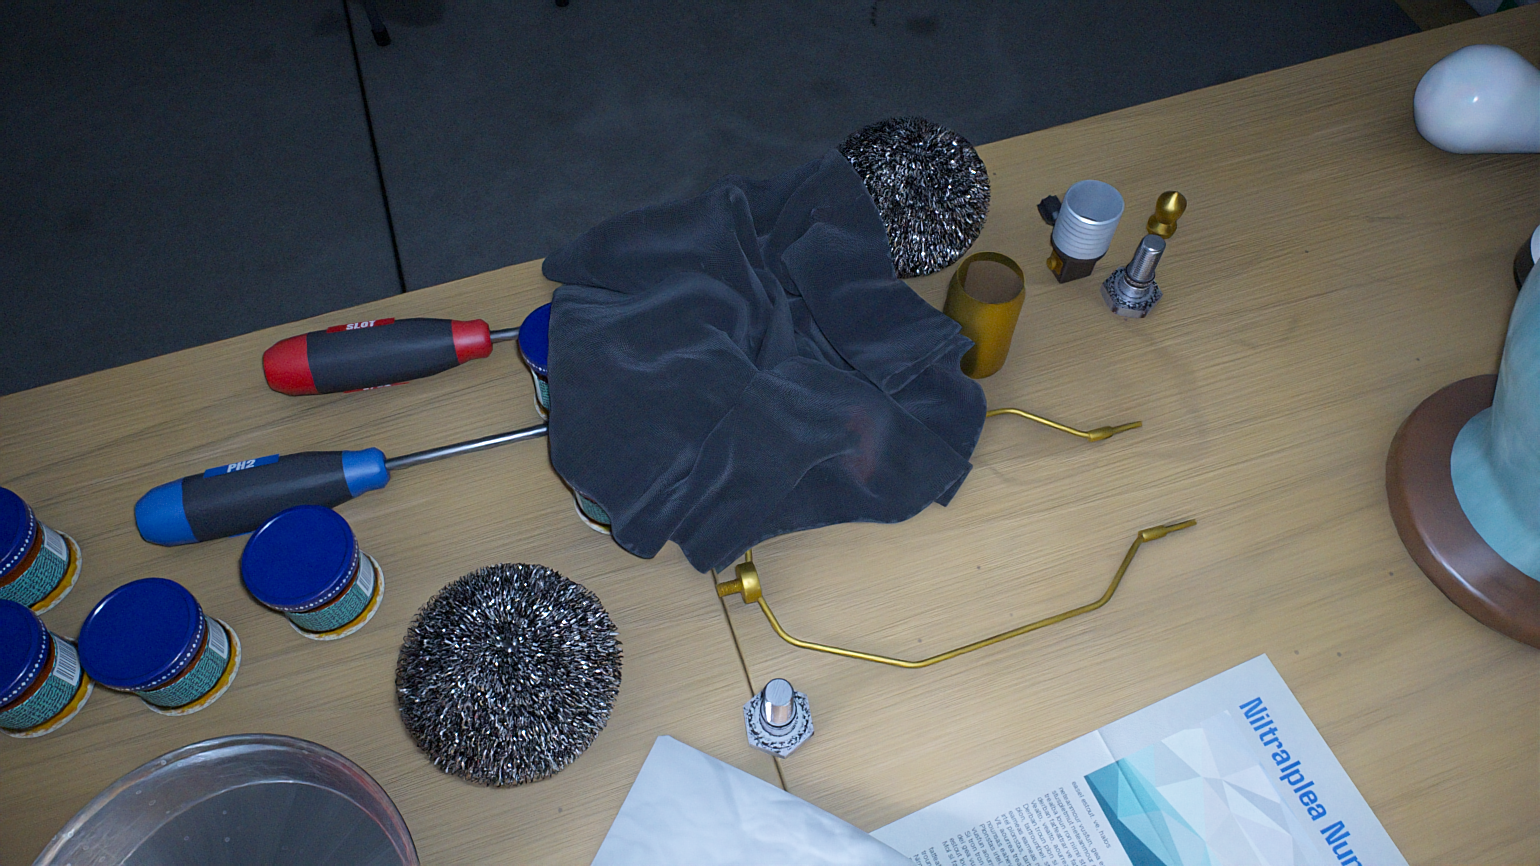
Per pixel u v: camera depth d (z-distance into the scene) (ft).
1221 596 1.576
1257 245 1.911
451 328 1.738
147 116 6.269
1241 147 2.032
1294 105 2.088
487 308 1.847
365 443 1.712
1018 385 1.763
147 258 5.731
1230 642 1.540
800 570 1.599
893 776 1.447
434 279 5.653
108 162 6.085
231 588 1.588
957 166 1.731
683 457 1.575
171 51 6.549
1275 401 1.746
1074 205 1.803
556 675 1.290
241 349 1.805
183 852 1.364
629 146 6.135
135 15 6.717
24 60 6.513
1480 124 1.898
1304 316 1.832
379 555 1.614
